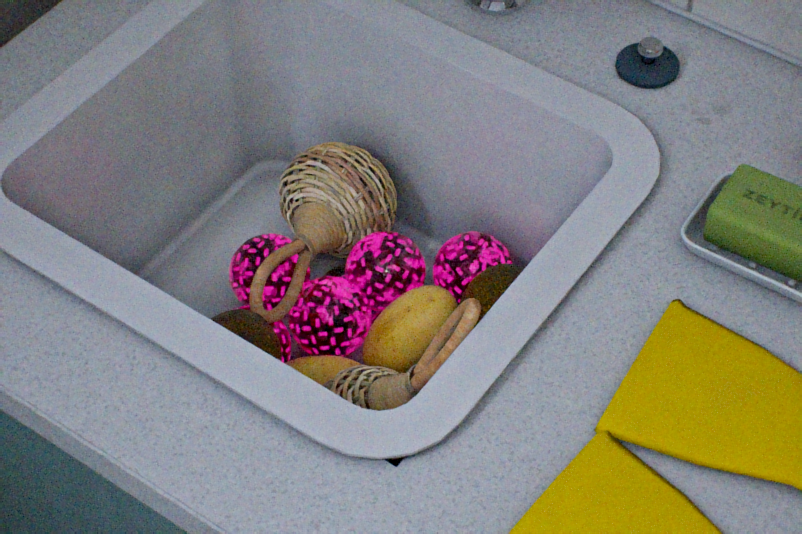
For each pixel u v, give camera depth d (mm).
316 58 1328
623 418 1012
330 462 1001
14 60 1244
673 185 1156
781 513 976
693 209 1141
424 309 1233
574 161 1213
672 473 995
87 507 1173
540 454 1004
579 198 1235
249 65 1362
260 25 1336
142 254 1352
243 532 968
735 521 973
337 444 999
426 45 1242
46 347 1061
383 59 1276
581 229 1116
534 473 995
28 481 1218
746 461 988
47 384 1041
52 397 1034
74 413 1026
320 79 1342
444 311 1236
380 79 1294
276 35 1340
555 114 1195
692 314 1069
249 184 1430
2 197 1137
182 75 1294
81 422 1021
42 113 1193
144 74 1251
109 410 1027
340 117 1357
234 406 1029
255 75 1373
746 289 1092
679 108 1208
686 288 1093
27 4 1484
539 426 1018
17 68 1238
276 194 1421
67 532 1244
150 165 1308
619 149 1168
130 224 1319
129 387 1039
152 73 1259
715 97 1216
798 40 1227
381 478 993
